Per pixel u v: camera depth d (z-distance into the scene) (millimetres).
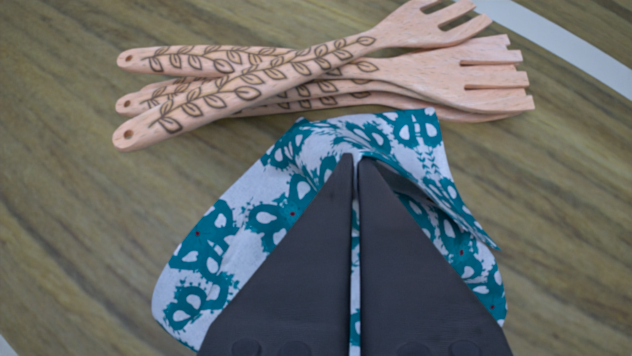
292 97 263
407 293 64
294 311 61
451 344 52
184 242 257
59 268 248
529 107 264
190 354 230
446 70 273
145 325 236
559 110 299
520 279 247
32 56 324
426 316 58
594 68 317
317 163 186
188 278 244
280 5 339
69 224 261
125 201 269
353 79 270
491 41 302
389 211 96
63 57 322
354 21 331
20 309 235
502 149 285
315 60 238
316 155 188
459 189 273
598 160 282
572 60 320
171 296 232
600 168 279
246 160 281
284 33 326
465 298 62
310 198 261
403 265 73
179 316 218
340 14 335
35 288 242
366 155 136
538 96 304
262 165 278
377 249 79
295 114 295
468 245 211
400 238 83
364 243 83
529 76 312
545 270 249
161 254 254
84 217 264
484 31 330
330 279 69
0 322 230
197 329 205
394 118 276
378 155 136
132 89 306
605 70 317
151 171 278
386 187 111
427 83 266
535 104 301
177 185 274
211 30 329
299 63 233
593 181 275
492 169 279
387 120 273
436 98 266
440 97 264
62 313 236
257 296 65
